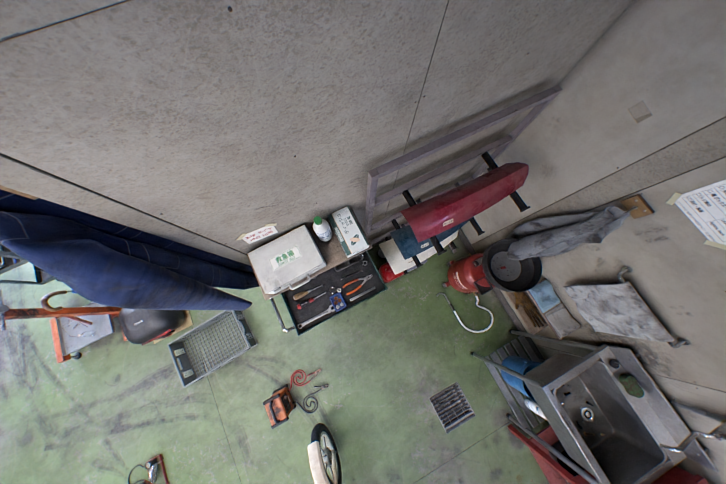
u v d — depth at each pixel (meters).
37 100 0.290
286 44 0.364
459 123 0.859
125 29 0.272
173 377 1.931
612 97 0.830
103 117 0.337
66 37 0.257
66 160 0.364
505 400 1.899
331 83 0.462
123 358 1.965
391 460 1.797
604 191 0.978
